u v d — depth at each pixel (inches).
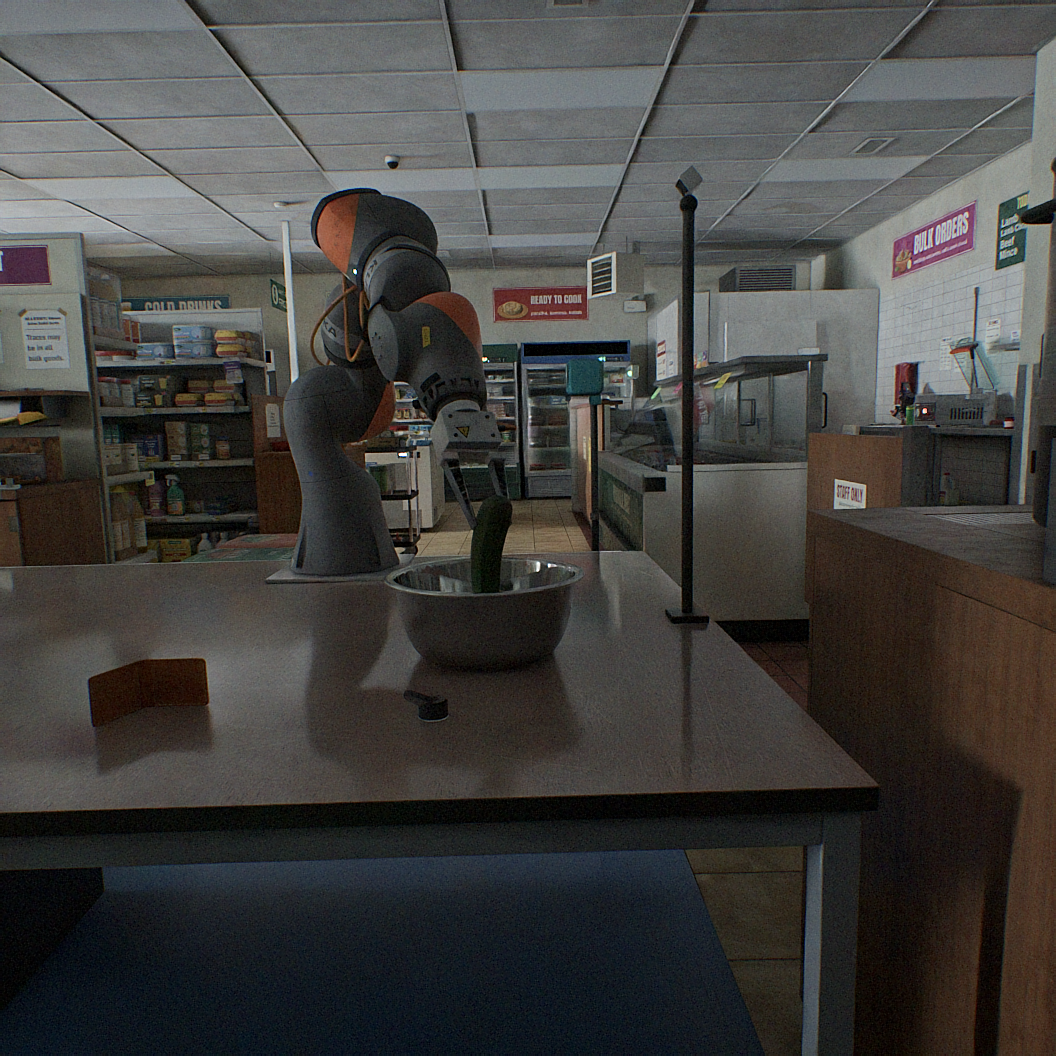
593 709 36.57
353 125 218.92
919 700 36.27
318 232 56.97
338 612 56.51
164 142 228.51
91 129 217.46
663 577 65.89
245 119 212.99
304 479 69.23
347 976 48.22
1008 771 29.62
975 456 278.86
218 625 53.67
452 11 158.85
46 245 123.23
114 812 28.15
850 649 43.95
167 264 400.52
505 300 435.16
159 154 238.47
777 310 351.88
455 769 30.64
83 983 48.18
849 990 29.96
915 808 36.90
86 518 123.84
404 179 267.94
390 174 262.15
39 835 28.23
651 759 31.10
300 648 47.68
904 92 204.77
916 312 318.12
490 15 160.79
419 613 41.77
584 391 131.29
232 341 194.87
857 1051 44.31
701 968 48.15
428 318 46.65
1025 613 28.37
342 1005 45.83
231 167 251.79
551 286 434.13
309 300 435.63
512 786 29.11
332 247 55.74
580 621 52.37
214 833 28.73
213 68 182.02
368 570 68.92
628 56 181.03
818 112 218.05
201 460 200.83
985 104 215.26
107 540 129.47
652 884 56.90
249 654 46.70
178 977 48.50
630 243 376.31
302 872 59.52
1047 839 27.46
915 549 36.31
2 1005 46.03
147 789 29.59
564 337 438.18
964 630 32.38
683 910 53.83
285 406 68.30
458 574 49.72
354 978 48.03
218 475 213.75
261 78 187.20
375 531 70.24
